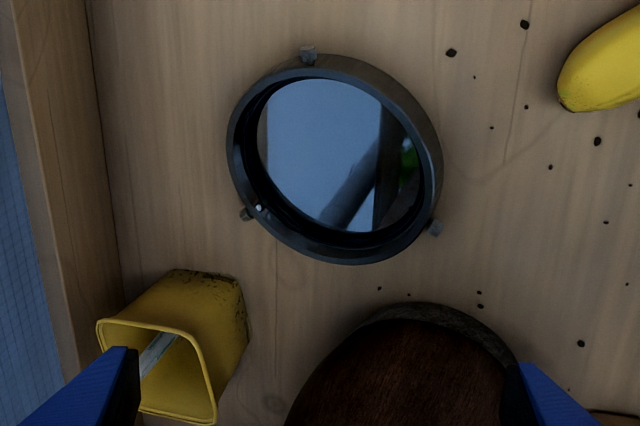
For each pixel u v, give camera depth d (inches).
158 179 20.55
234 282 21.11
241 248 20.63
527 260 17.52
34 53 17.38
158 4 17.89
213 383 19.94
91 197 20.64
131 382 5.78
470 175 17.02
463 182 17.17
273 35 17.16
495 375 17.43
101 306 22.26
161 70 18.78
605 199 16.09
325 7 16.37
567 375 18.65
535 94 15.57
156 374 21.73
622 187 15.82
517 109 15.87
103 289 22.16
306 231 19.05
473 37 15.48
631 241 16.33
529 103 15.71
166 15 17.95
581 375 18.50
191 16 17.71
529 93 15.61
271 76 16.79
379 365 16.79
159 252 21.89
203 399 20.76
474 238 17.77
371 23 16.15
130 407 5.77
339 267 19.69
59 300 20.75
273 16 16.93
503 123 16.14
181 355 22.24
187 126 19.31
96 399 5.34
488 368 17.43
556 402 5.54
